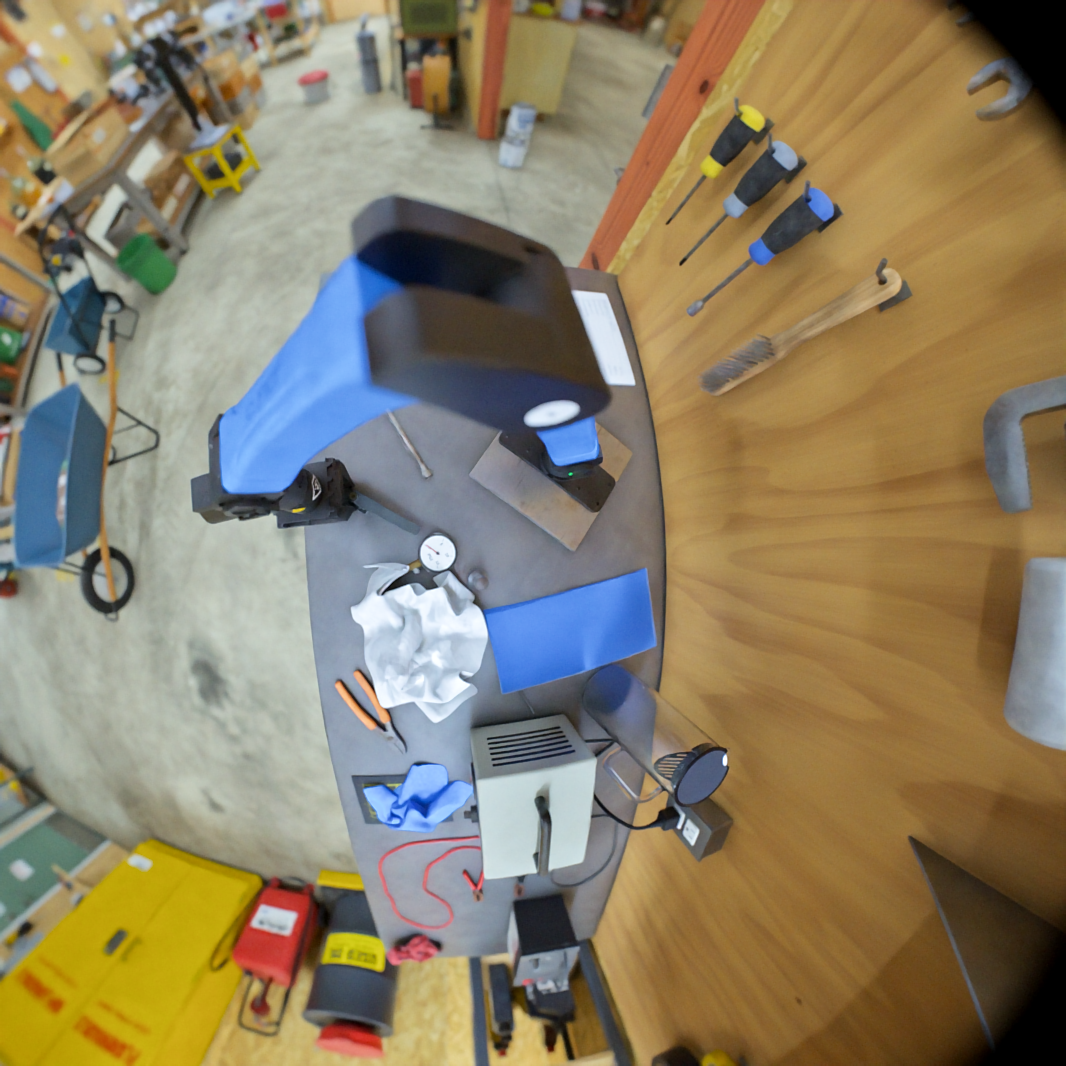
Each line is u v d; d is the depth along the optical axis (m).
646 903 0.371
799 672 0.225
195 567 1.415
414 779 0.502
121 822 1.415
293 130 1.415
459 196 1.415
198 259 1.415
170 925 0.781
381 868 0.515
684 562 0.458
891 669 0.118
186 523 1.415
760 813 0.223
